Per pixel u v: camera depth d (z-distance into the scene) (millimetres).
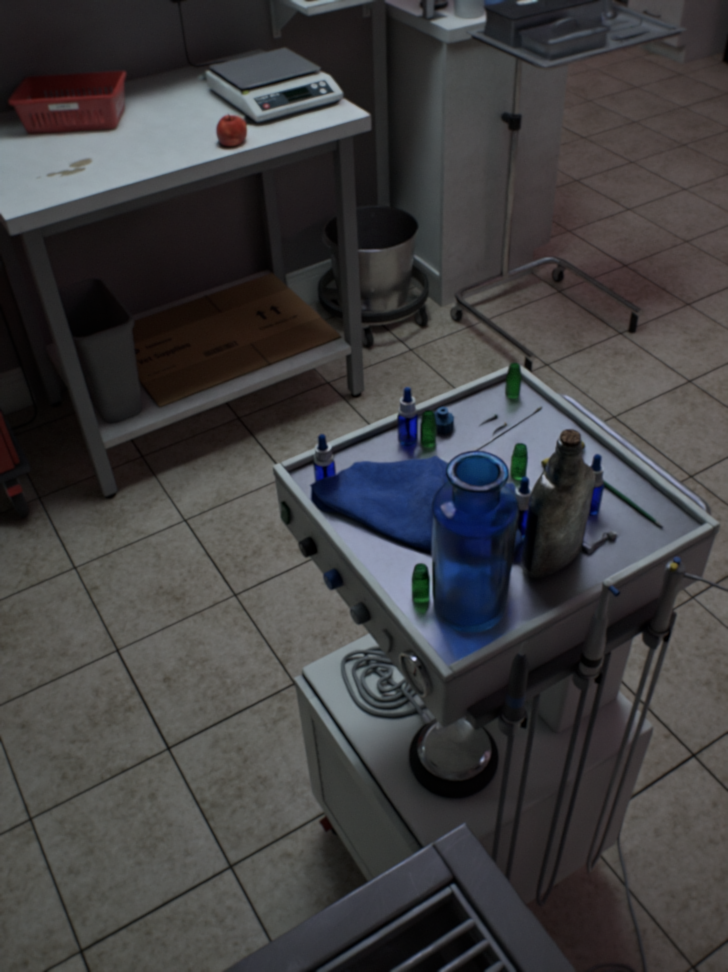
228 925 1737
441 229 3020
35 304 2732
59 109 2206
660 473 1269
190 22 2490
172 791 1942
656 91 4559
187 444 2746
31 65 2341
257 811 1903
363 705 1487
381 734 1455
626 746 1430
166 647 2214
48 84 2311
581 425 1287
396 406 2837
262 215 2924
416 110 2895
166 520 2521
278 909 1756
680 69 4765
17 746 2032
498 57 2732
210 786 1948
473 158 2907
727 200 3716
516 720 1034
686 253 3427
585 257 3429
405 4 2758
